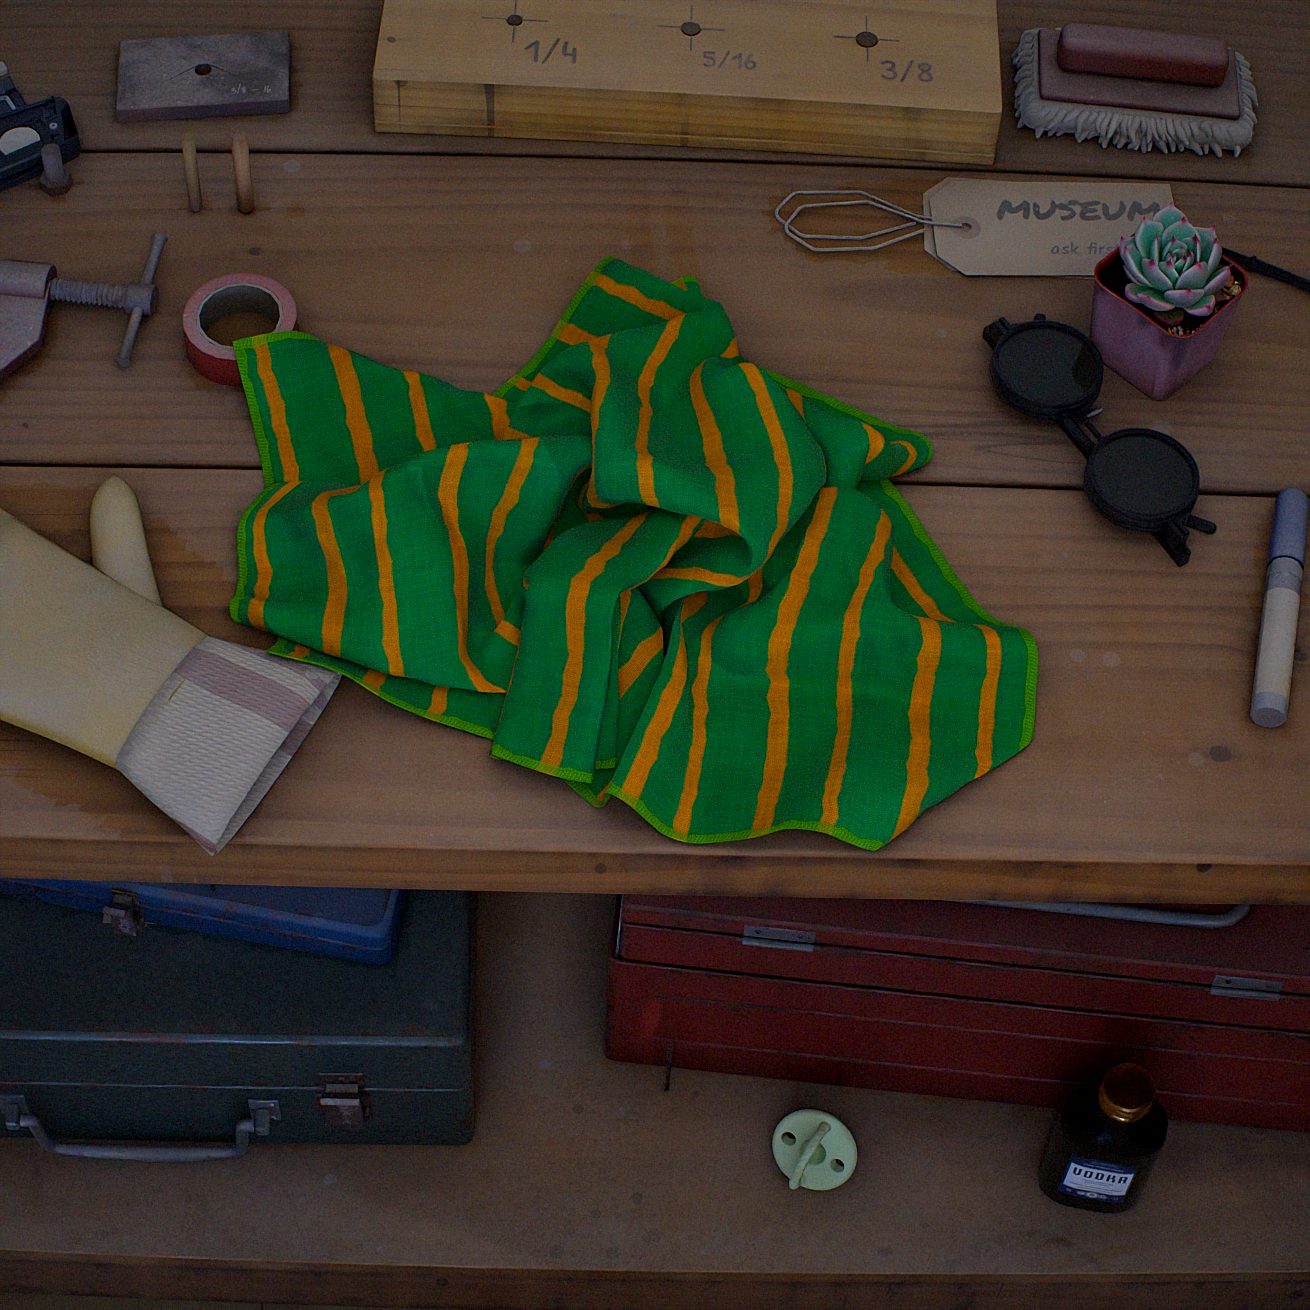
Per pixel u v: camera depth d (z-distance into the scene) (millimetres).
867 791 1179
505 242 1351
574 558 1200
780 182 1379
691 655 1228
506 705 1201
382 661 1205
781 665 1214
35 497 1262
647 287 1303
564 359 1250
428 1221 1738
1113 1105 1646
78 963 1659
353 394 1287
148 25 1423
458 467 1214
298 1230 1731
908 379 1317
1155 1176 1773
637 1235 1739
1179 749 1216
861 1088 1798
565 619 1186
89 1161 1748
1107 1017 1683
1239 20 1458
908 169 1388
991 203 1375
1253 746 1219
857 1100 1794
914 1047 1740
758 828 1176
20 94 1392
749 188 1376
